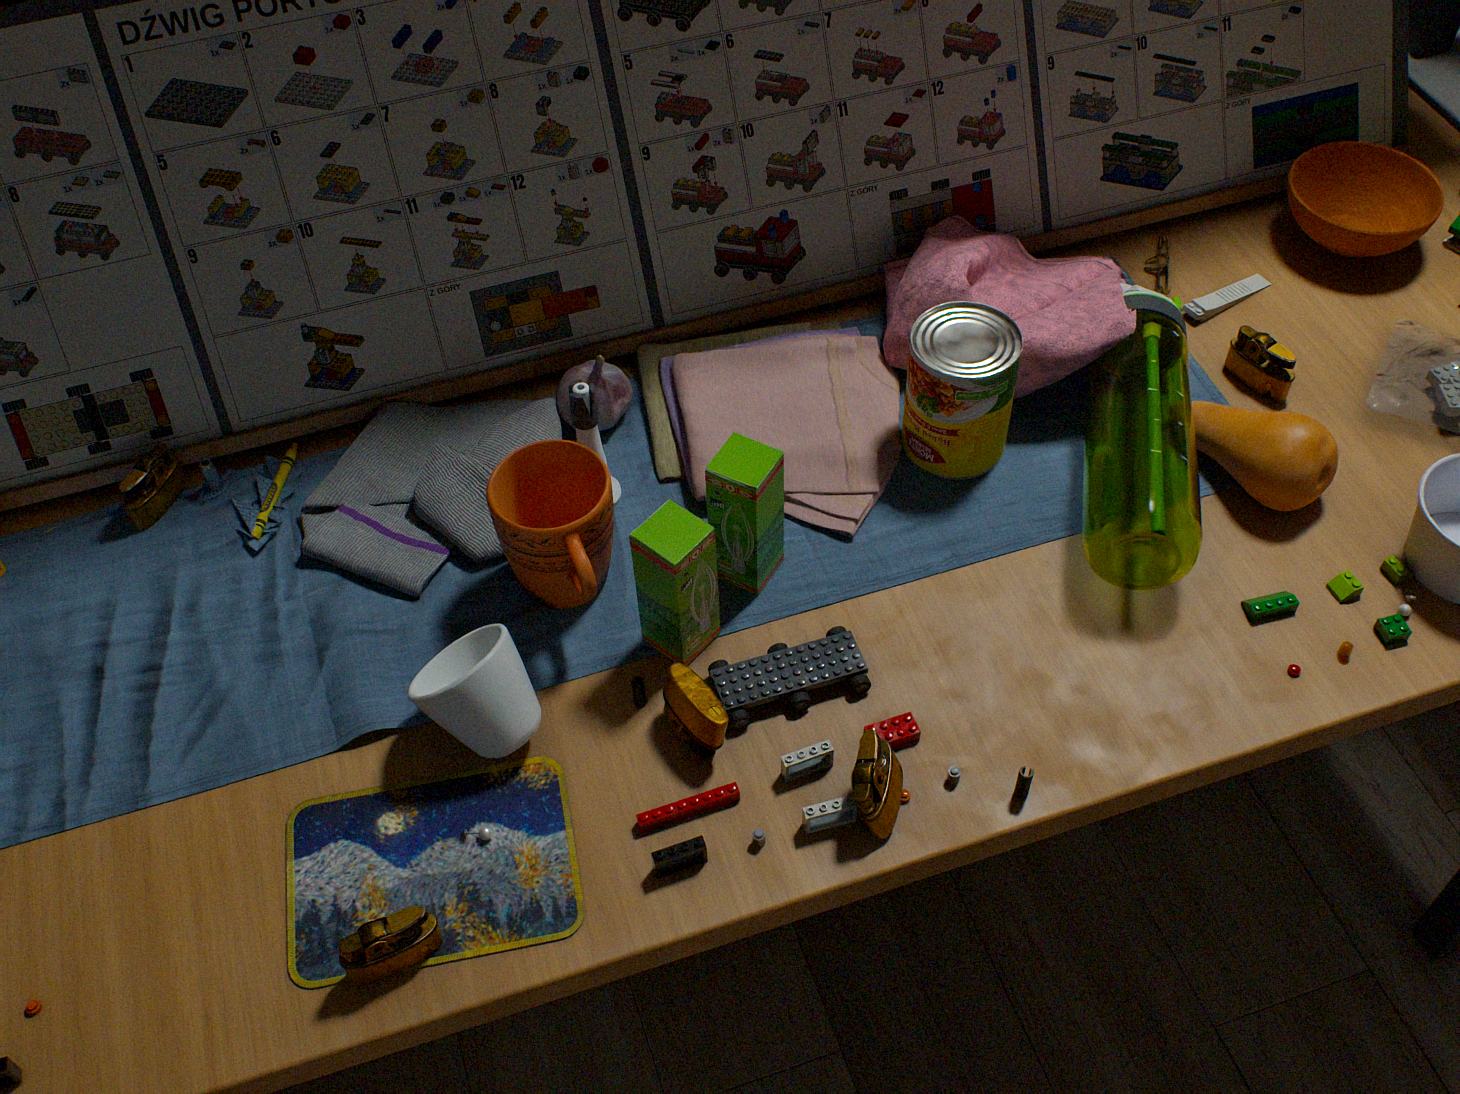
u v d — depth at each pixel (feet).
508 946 2.707
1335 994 5.079
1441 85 4.361
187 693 3.090
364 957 2.617
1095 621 3.145
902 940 5.254
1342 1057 4.939
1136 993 5.103
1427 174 3.821
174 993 2.672
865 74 3.618
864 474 3.371
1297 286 3.808
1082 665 3.074
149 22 3.152
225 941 2.734
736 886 2.777
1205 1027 5.019
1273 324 3.719
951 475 3.399
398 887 2.789
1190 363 3.631
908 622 3.158
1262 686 3.027
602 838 2.849
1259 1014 5.042
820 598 3.199
